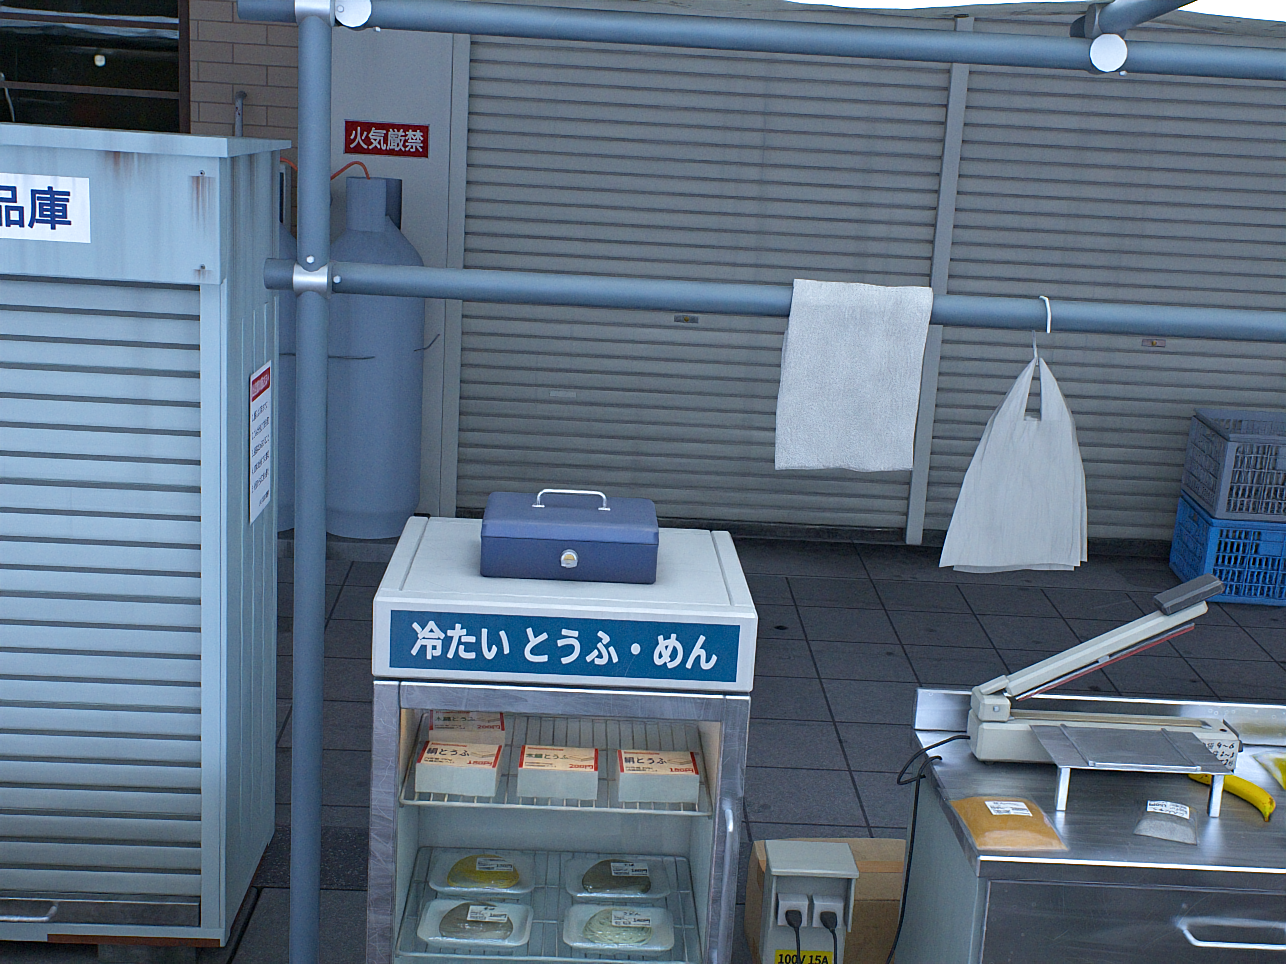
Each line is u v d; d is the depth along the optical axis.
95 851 3.187
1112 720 2.731
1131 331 2.599
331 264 2.536
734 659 2.324
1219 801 2.555
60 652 3.118
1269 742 2.872
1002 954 2.419
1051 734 2.652
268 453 3.382
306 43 2.408
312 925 2.732
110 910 3.188
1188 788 2.669
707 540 2.692
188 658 3.129
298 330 2.510
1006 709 2.691
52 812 3.170
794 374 2.588
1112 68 2.494
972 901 2.433
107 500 3.060
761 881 3.298
